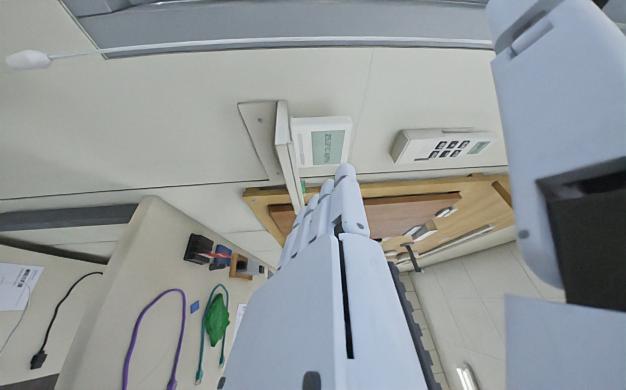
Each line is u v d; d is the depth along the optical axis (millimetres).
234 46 168
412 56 187
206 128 242
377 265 54
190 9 141
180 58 168
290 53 175
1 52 137
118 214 347
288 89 207
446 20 163
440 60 192
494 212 606
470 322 1847
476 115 264
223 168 318
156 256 346
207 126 239
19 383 522
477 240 1195
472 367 1833
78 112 199
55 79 166
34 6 118
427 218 527
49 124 206
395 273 62
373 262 54
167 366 329
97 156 262
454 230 769
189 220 458
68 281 587
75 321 585
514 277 1384
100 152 256
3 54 139
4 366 394
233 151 284
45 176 284
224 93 203
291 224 464
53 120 203
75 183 309
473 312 1803
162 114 217
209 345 469
